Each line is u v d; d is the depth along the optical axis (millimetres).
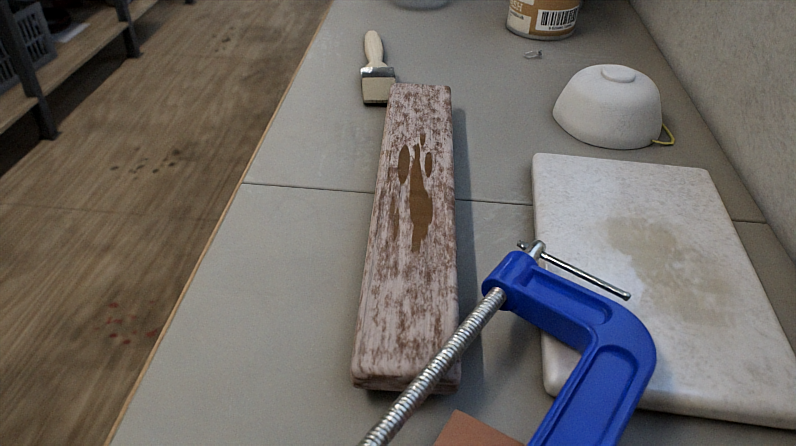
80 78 2588
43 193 1943
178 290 1620
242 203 546
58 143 2179
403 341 382
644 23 933
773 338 407
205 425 370
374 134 646
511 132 657
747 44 614
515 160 613
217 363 407
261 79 2622
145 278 1652
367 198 556
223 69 2691
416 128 592
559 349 395
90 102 2424
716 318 420
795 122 522
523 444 333
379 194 505
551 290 405
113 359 1437
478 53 821
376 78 720
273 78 2633
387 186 514
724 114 651
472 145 634
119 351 1456
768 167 558
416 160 546
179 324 433
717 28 684
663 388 374
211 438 363
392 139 575
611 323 376
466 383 399
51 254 1719
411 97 643
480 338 429
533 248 437
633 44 859
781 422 368
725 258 470
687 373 383
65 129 2256
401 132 585
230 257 489
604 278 449
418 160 546
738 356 394
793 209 515
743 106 612
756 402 368
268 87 2564
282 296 457
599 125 627
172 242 1771
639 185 545
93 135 2227
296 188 566
